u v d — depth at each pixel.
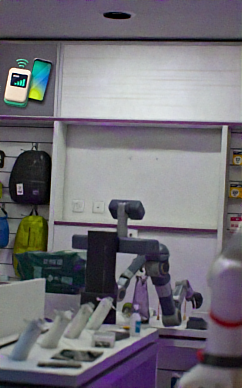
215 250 6.478
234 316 2.434
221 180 6.454
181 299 4.959
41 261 5.272
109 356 3.518
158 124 6.612
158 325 5.168
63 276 5.229
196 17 5.861
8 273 7.021
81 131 6.924
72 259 5.224
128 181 6.831
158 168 6.784
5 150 7.055
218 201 6.677
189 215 6.722
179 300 4.921
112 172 6.861
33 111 6.787
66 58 6.742
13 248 6.913
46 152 6.918
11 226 7.027
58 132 6.737
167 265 4.723
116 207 4.849
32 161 6.862
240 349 2.455
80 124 6.898
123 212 4.830
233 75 6.464
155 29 6.294
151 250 4.622
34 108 6.786
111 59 6.665
